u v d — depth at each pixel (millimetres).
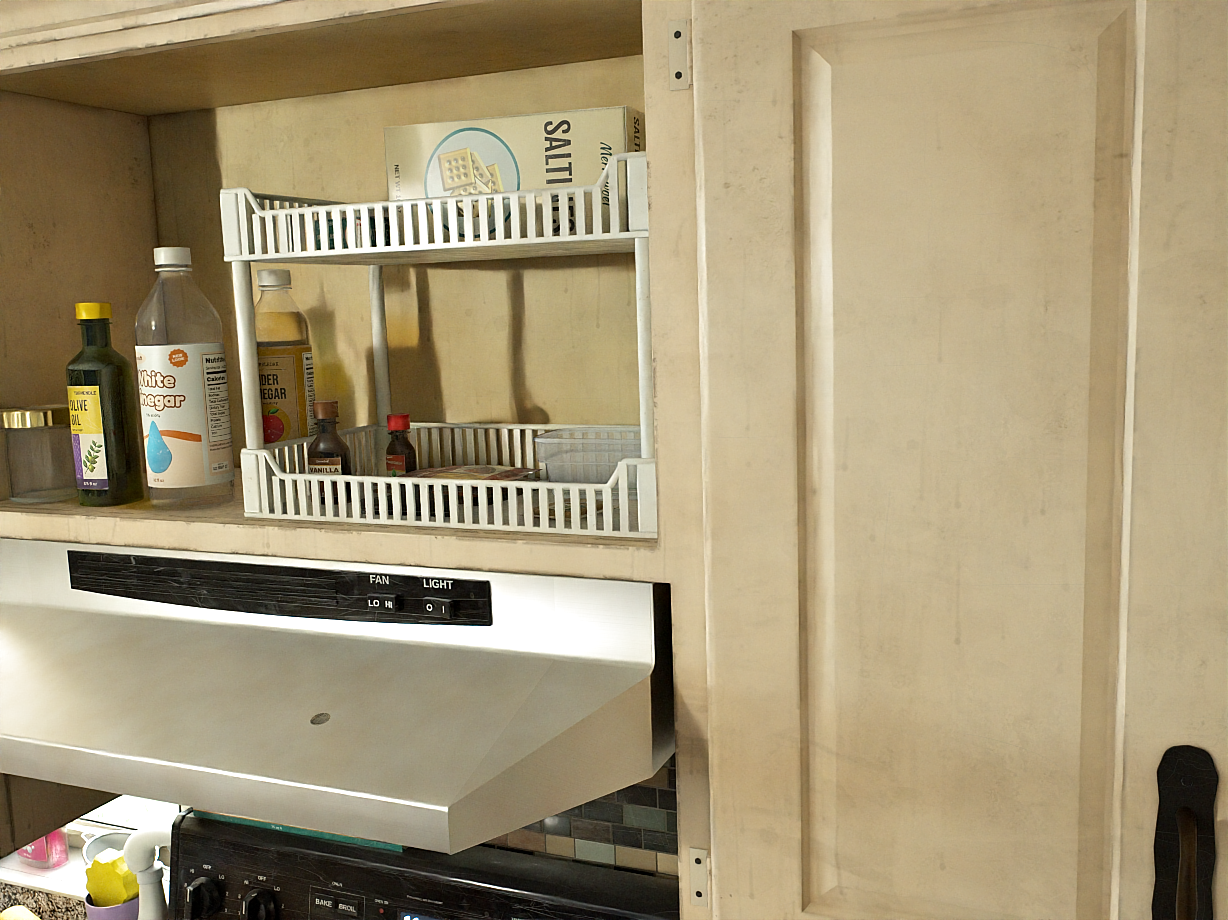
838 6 751
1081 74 701
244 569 1032
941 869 807
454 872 1296
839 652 814
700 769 891
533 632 928
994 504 758
